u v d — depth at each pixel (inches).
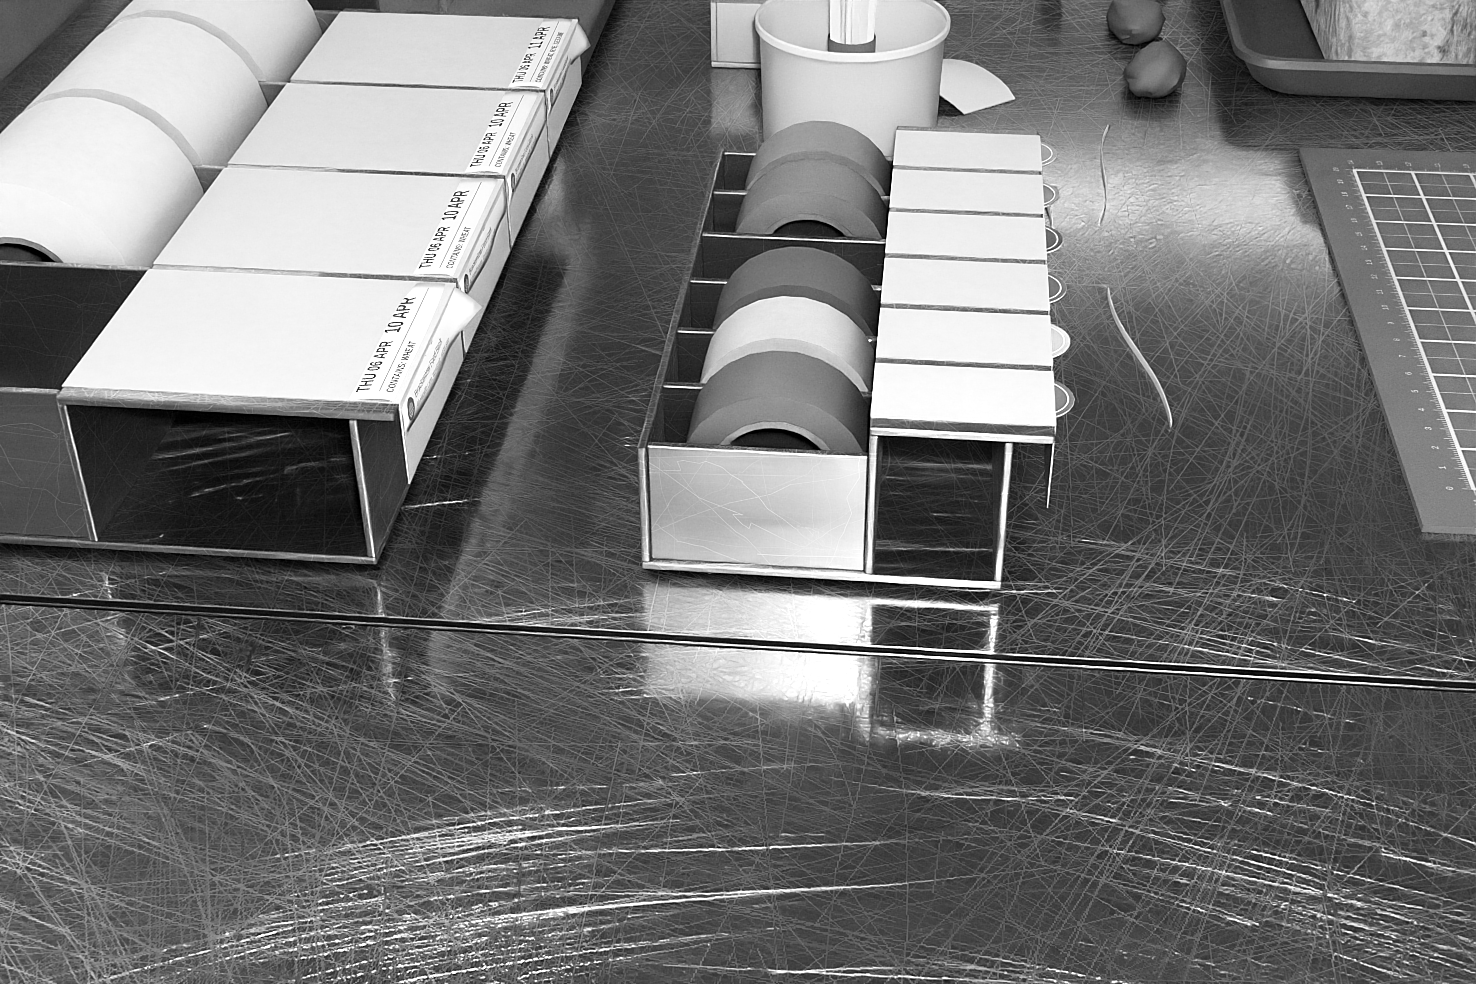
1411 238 32.37
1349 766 22.02
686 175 34.75
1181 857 20.86
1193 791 21.69
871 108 32.79
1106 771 21.97
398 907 20.31
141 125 28.83
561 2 39.40
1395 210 33.22
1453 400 28.20
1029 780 21.85
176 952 19.82
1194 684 23.20
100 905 20.36
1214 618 24.24
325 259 26.93
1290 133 36.11
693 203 33.82
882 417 23.54
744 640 23.98
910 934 19.98
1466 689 23.31
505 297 31.09
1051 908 20.26
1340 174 34.39
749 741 22.40
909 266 26.69
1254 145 35.68
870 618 24.27
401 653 23.74
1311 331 30.09
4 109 37.25
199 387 24.16
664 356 25.69
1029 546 25.50
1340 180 34.19
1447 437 27.39
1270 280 31.44
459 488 26.66
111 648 23.84
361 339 25.12
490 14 34.56
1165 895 20.41
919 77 32.90
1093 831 21.19
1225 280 31.45
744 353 25.04
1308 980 19.46
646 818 21.38
